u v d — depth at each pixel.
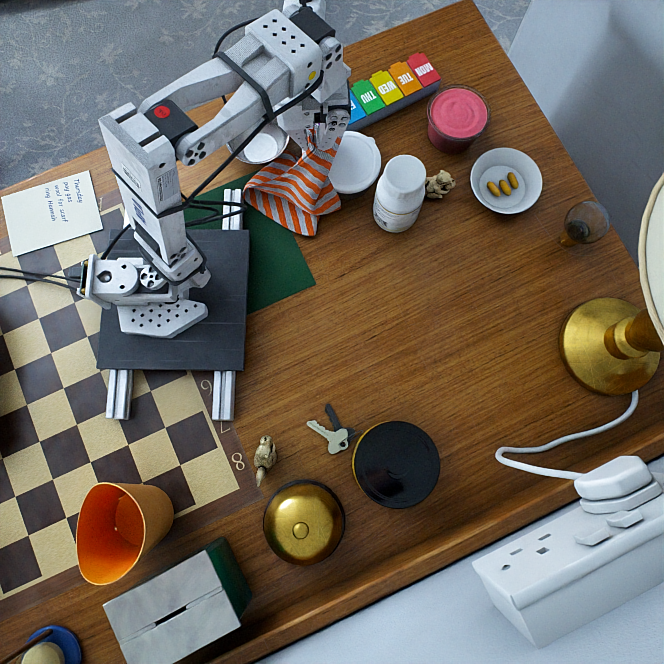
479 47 0.684
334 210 0.619
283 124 0.500
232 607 0.469
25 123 1.493
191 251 0.485
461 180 0.646
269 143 0.658
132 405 0.594
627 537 0.304
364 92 0.643
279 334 0.610
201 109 0.669
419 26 0.691
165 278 0.503
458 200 0.641
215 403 0.573
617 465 0.363
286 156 0.642
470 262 0.625
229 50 0.392
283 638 0.491
